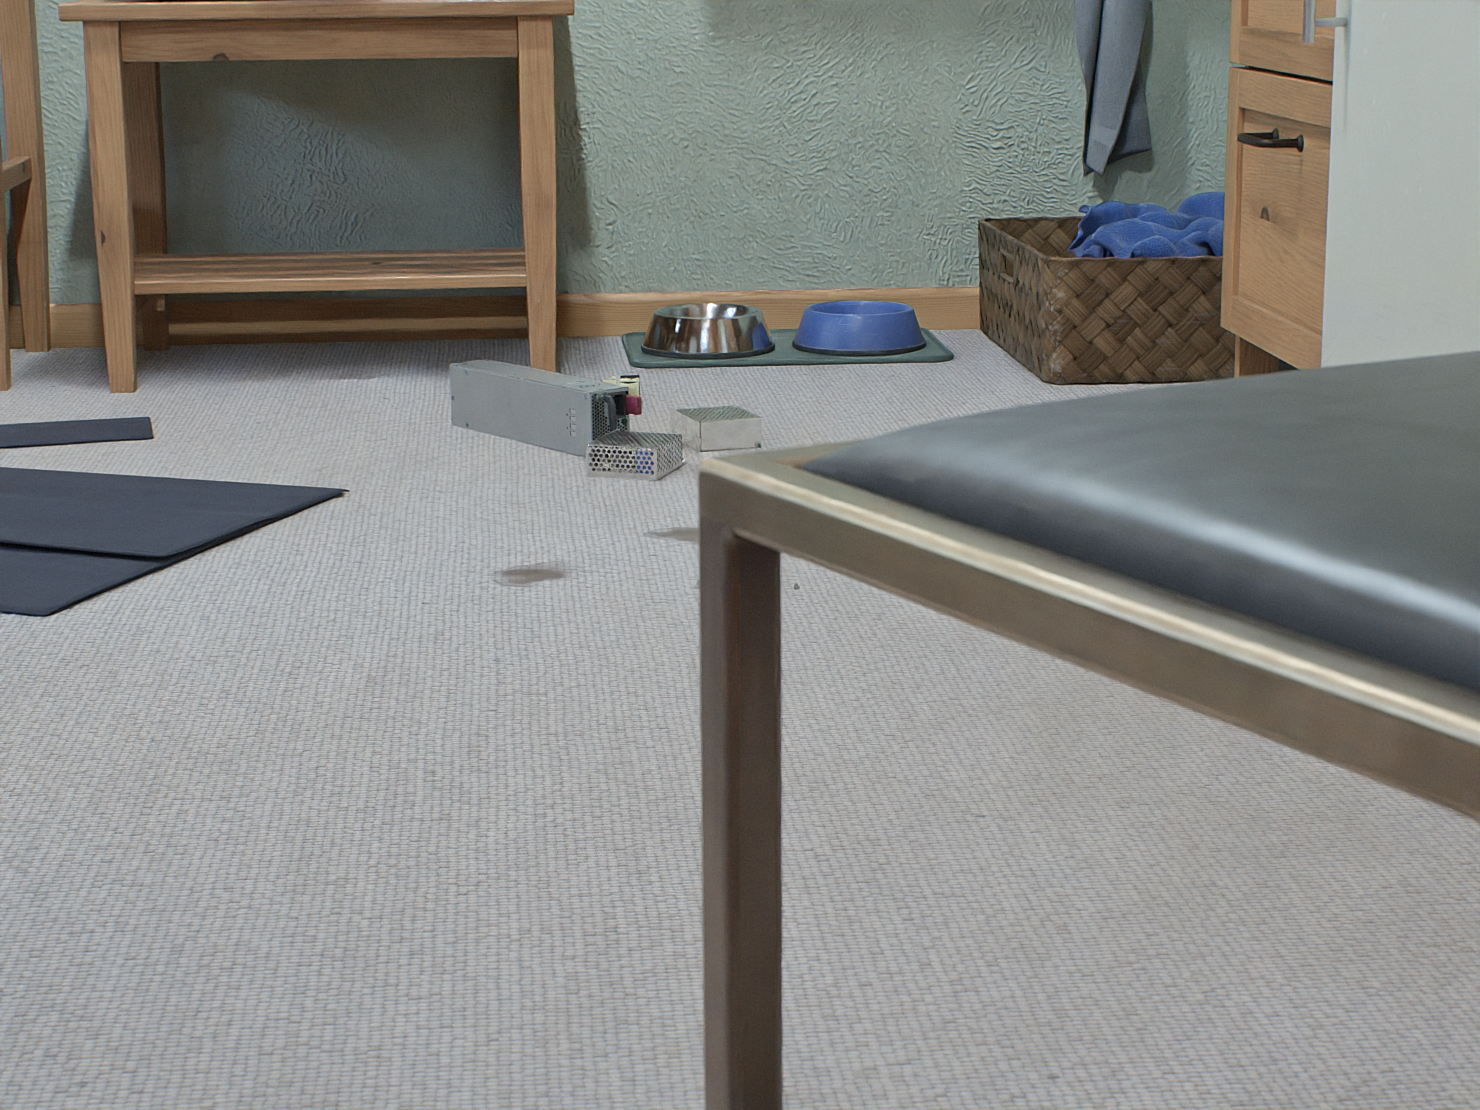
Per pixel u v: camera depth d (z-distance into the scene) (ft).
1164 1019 4.796
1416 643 1.825
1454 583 1.860
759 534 2.462
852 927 5.250
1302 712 1.824
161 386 11.549
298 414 10.856
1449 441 2.271
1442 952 5.098
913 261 12.982
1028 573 2.099
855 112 12.793
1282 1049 4.664
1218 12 12.841
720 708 2.570
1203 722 6.582
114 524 8.681
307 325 12.736
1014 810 5.938
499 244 12.782
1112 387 11.361
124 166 11.159
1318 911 5.316
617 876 5.541
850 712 6.687
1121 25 12.525
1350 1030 4.741
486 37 11.214
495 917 5.315
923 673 7.032
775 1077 2.671
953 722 6.597
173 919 5.314
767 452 2.574
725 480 2.508
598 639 7.390
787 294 12.920
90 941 5.200
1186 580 2.032
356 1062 4.637
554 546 8.505
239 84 12.501
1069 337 11.354
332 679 7.012
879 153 12.848
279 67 12.500
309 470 9.729
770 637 2.566
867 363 12.004
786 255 12.921
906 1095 4.492
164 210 12.444
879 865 5.596
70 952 5.144
